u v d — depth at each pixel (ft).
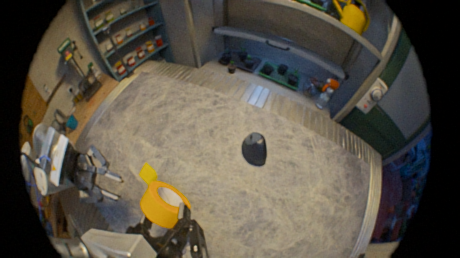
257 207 1.004
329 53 1.783
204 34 3.159
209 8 2.307
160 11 2.632
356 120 1.925
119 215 0.885
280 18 1.808
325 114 1.967
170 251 0.299
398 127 0.970
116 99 1.772
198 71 1.962
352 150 1.206
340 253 0.540
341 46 1.453
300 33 1.856
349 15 0.545
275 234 0.858
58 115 1.162
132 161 1.218
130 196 1.018
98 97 1.979
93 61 2.155
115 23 2.028
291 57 2.473
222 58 2.701
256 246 0.812
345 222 0.760
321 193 1.003
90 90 2.075
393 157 1.515
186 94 1.689
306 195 1.016
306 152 1.242
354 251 0.452
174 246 0.332
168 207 0.532
